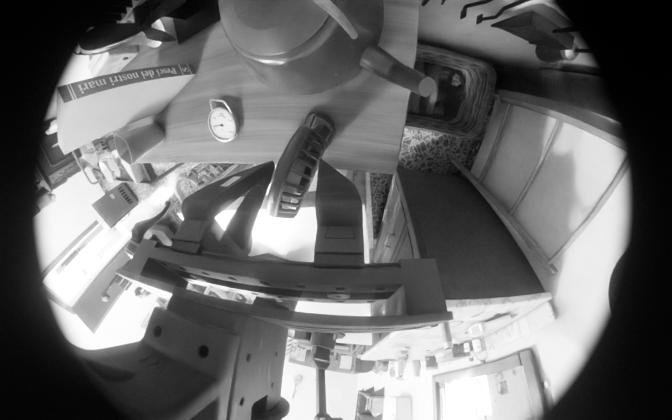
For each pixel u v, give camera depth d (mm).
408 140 1008
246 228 111
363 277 60
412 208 710
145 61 202
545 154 390
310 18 89
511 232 593
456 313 394
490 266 470
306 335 799
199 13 156
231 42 110
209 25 171
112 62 157
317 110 249
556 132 339
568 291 277
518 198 518
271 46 104
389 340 617
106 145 253
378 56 137
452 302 380
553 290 333
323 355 700
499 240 559
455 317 413
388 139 259
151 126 269
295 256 390
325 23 97
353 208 71
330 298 78
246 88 237
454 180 935
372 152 276
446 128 763
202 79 230
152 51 191
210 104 242
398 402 979
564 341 229
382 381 1803
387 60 135
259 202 126
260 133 283
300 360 3691
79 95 72
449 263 496
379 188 1248
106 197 1470
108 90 102
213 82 233
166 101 245
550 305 318
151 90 174
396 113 233
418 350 744
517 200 523
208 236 76
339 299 77
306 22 91
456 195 808
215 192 85
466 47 507
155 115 276
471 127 726
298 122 264
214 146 310
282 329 62
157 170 1496
